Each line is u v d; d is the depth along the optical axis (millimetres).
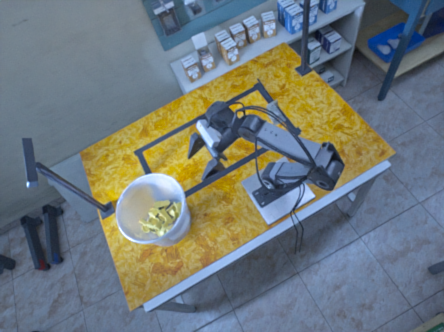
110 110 1834
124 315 1838
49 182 1974
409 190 1882
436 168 1915
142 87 1811
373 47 2111
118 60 1603
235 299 1772
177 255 1145
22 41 1325
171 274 1116
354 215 1873
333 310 1659
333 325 1626
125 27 1483
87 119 1808
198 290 1831
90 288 1952
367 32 2244
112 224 1251
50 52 1413
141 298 1095
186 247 1153
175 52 1726
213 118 894
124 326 1809
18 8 1226
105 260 2021
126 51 1584
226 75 1518
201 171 1292
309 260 1799
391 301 1630
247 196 1204
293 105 1364
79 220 2195
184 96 1503
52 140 1809
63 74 1524
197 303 1798
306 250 1828
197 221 1193
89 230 2144
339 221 1872
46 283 2019
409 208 1833
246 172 1253
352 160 1196
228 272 1849
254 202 1170
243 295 1775
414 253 1717
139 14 1465
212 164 919
